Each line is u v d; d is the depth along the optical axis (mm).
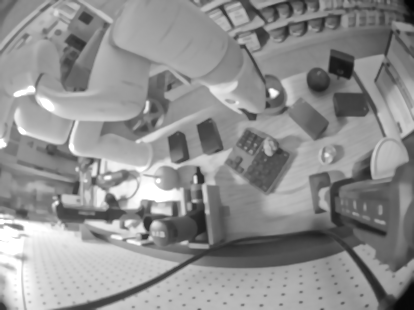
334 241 172
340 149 279
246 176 386
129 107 151
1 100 84
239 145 418
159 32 99
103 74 128
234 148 428
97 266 241
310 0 721
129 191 639
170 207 461
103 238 520
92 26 3328
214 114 504
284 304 100
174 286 198
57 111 125
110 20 840
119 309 107
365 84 249
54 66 139
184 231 271
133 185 632
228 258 267
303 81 368
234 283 192
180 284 206
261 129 408
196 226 310
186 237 277
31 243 211
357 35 821
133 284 192
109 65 129
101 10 733
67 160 2899
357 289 50
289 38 1197
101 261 280
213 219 351
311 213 284
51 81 127
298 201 310
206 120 469
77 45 3402
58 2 2199
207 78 171
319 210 247
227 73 168
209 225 337
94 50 1571
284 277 167
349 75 250
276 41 1242
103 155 453
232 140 447
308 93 354
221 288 181
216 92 205
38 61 99
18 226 238
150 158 597
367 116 242
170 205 466
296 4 797
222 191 422
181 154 485
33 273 89
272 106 343
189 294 169
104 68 128
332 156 281
